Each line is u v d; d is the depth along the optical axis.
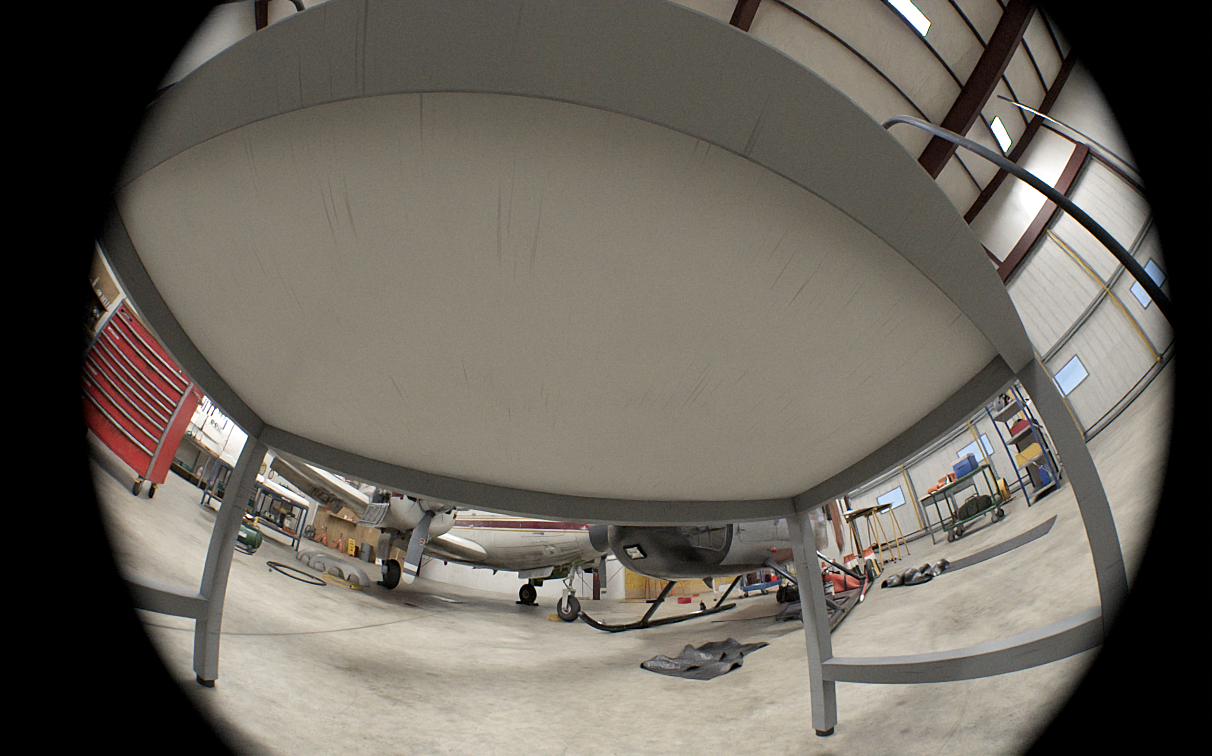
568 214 0.171
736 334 0.255
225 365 0.250
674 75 0.080
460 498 0.529
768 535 2.084
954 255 0.124
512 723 0.515
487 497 0.549
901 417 0.411
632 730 0.537
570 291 0.217
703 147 0.140
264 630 0.352
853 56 3.197
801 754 0.280
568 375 0.293
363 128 0.105
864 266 0.193
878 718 0.287
